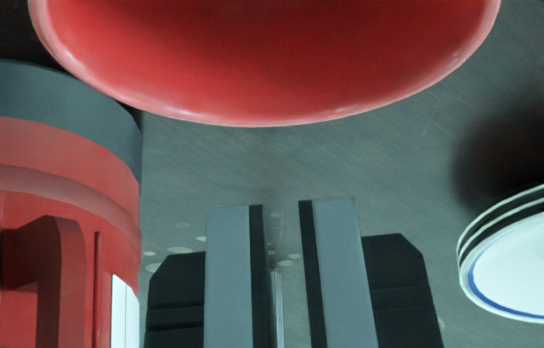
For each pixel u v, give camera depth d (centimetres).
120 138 53.4
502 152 59.3
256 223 16.3
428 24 35.5
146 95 36.1
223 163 59.4
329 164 59.8
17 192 49.0
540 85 54.6
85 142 51.7
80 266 43.4
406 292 15.5
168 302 15.7
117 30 35.8
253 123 37.1
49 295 43.7
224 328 14.5
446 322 76.5
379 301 15.4
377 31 36.7
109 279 50.4
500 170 60.8
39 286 44.8
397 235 16.5
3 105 50.2
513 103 55.7
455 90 54.7
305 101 37.1
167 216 63.7
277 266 69.1
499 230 61.8
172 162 59.2
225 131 56.9
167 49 36.8
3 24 49.6
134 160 54.4
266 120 37.1
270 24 37.9
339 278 15.1
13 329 46.7
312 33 37.6
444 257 68.8
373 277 15.8
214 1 37.8
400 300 15.4
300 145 58.2
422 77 35.6
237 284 15.2
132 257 52.9
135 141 54.9
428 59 35.4
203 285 16.0
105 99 53.2
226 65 37.3
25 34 50.2
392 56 36.3
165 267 16.4
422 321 15.0
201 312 15.5
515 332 78.2
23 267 46.8
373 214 64.2
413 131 57.5
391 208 63.8
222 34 37.6
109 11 35.6
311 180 61.0
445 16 34.9
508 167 60.6
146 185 60.9
